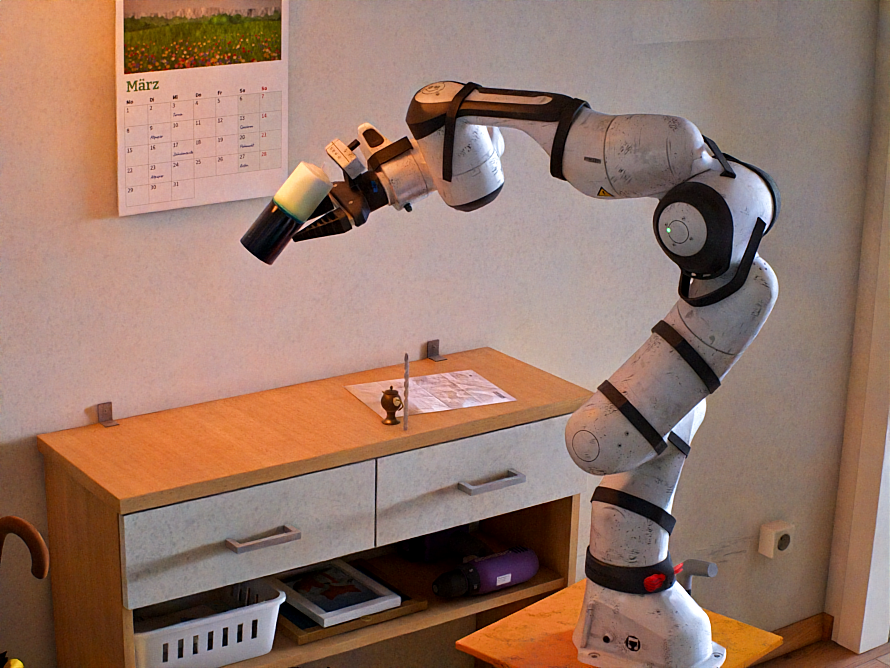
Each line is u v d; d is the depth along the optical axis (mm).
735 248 2208
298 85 2815
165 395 2818
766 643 2516
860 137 3642
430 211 3034
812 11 3463
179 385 2828
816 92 3528
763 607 3850
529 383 2992
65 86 2576
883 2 3566
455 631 3290
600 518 2434
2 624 2743
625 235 3315
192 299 2802
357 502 2719
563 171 2330
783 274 3605
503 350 3211
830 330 3740
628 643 2437
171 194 2719
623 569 2427
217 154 2749
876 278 3710
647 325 3410
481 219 3104
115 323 2731
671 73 3280
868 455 3800
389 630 2863
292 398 2889
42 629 2790
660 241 2209
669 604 2431
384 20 2878
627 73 3216
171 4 2634
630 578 2427
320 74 2833
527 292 3209
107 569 2555
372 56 2883
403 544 3101
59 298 2662
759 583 3819
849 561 3893
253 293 2867
